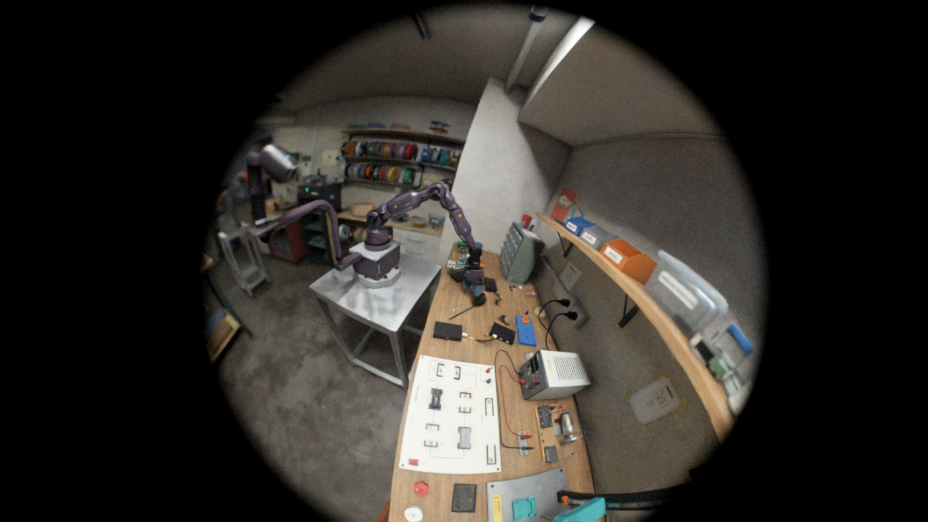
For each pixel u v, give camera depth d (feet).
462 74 1.910
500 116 2.561
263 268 2.980
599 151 2.043
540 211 4.025
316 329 3.492
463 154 3.127
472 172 3.408
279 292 3.474
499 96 2.232
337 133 3.226
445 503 0.560
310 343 3.081
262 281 3.201
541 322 2.758
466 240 2.167
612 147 1.718
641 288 0.914
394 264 2.534
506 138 2.904
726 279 0.423
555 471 0.894
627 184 1.535
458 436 1.078
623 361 1.301
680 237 0.878
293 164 0.363
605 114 1.177
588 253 1.266
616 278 0.937
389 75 1.712
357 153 3.568
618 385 1.242
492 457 0.974
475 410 1.330
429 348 1.799
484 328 2.333
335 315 4.194
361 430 2.205
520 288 3.542
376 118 3.304
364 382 3.147
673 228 0.951
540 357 1.583
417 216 5.500
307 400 1.985
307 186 3.369
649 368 0.983
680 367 0.687
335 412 2.201
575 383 1.395
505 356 2.039
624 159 1.521
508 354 2.078
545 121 2.213
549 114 1.890
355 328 4.216
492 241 4.547
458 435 1.086
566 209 3.029
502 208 3.984
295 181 3.814
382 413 2.753
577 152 2.738
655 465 0.401
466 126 3.972
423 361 1.592
